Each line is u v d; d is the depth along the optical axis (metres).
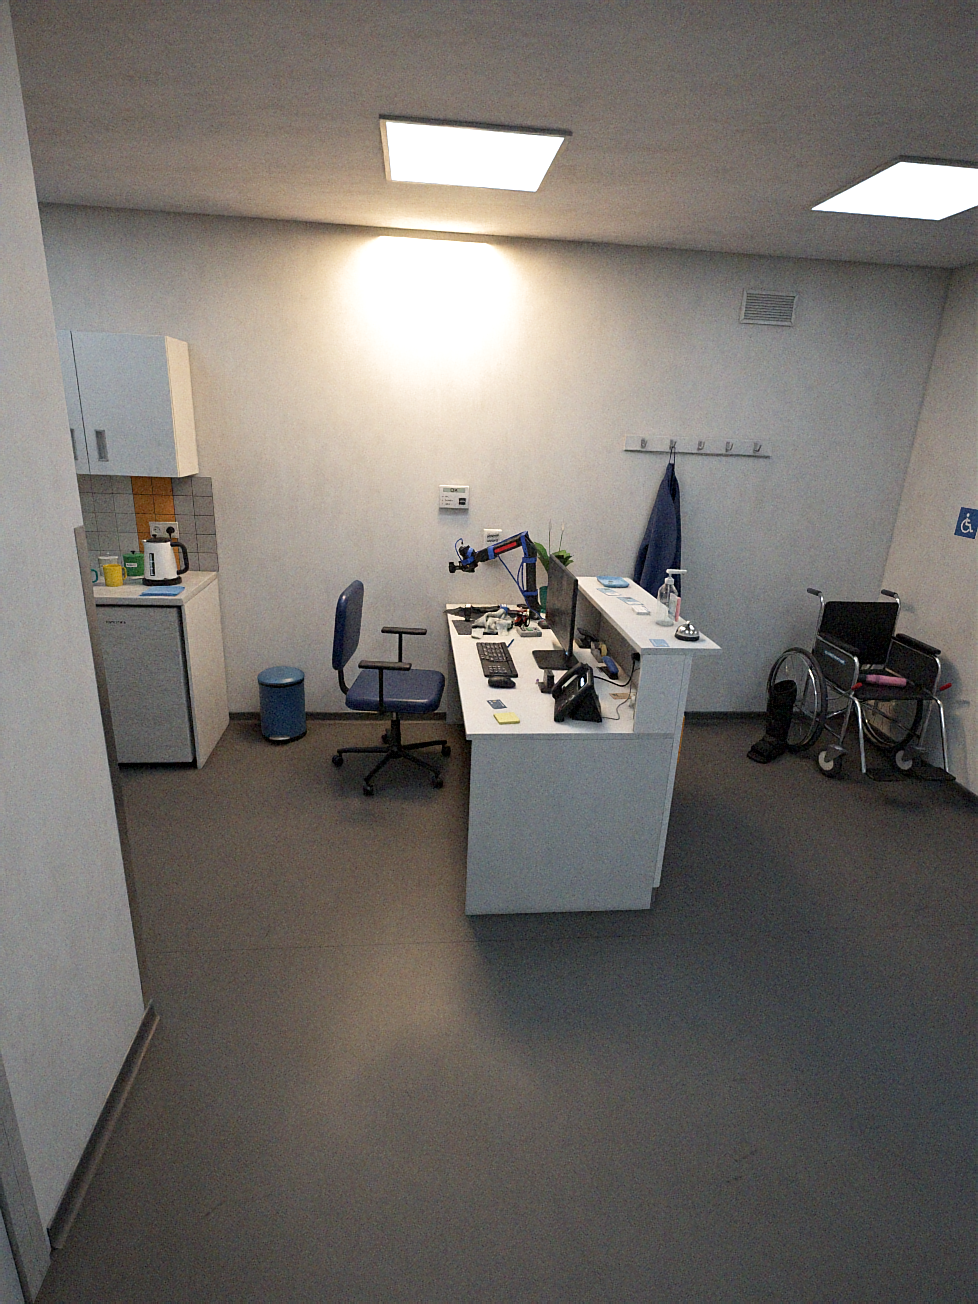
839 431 3.910
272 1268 1.502
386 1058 2.005
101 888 1.748
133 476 3.615
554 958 2.408
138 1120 1.800
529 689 2.772
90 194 3.053
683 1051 2.070
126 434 3.254
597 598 2.953
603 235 3.343
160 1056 1.980
